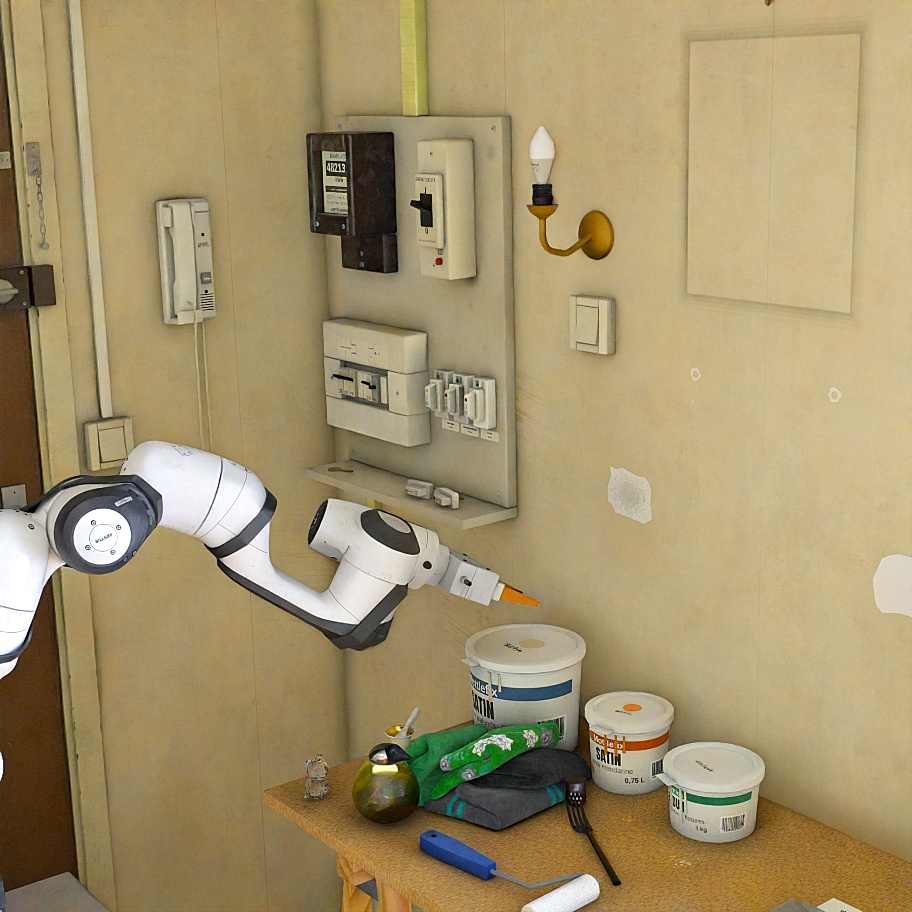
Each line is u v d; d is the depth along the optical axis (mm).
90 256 2532
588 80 2209
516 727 2149
